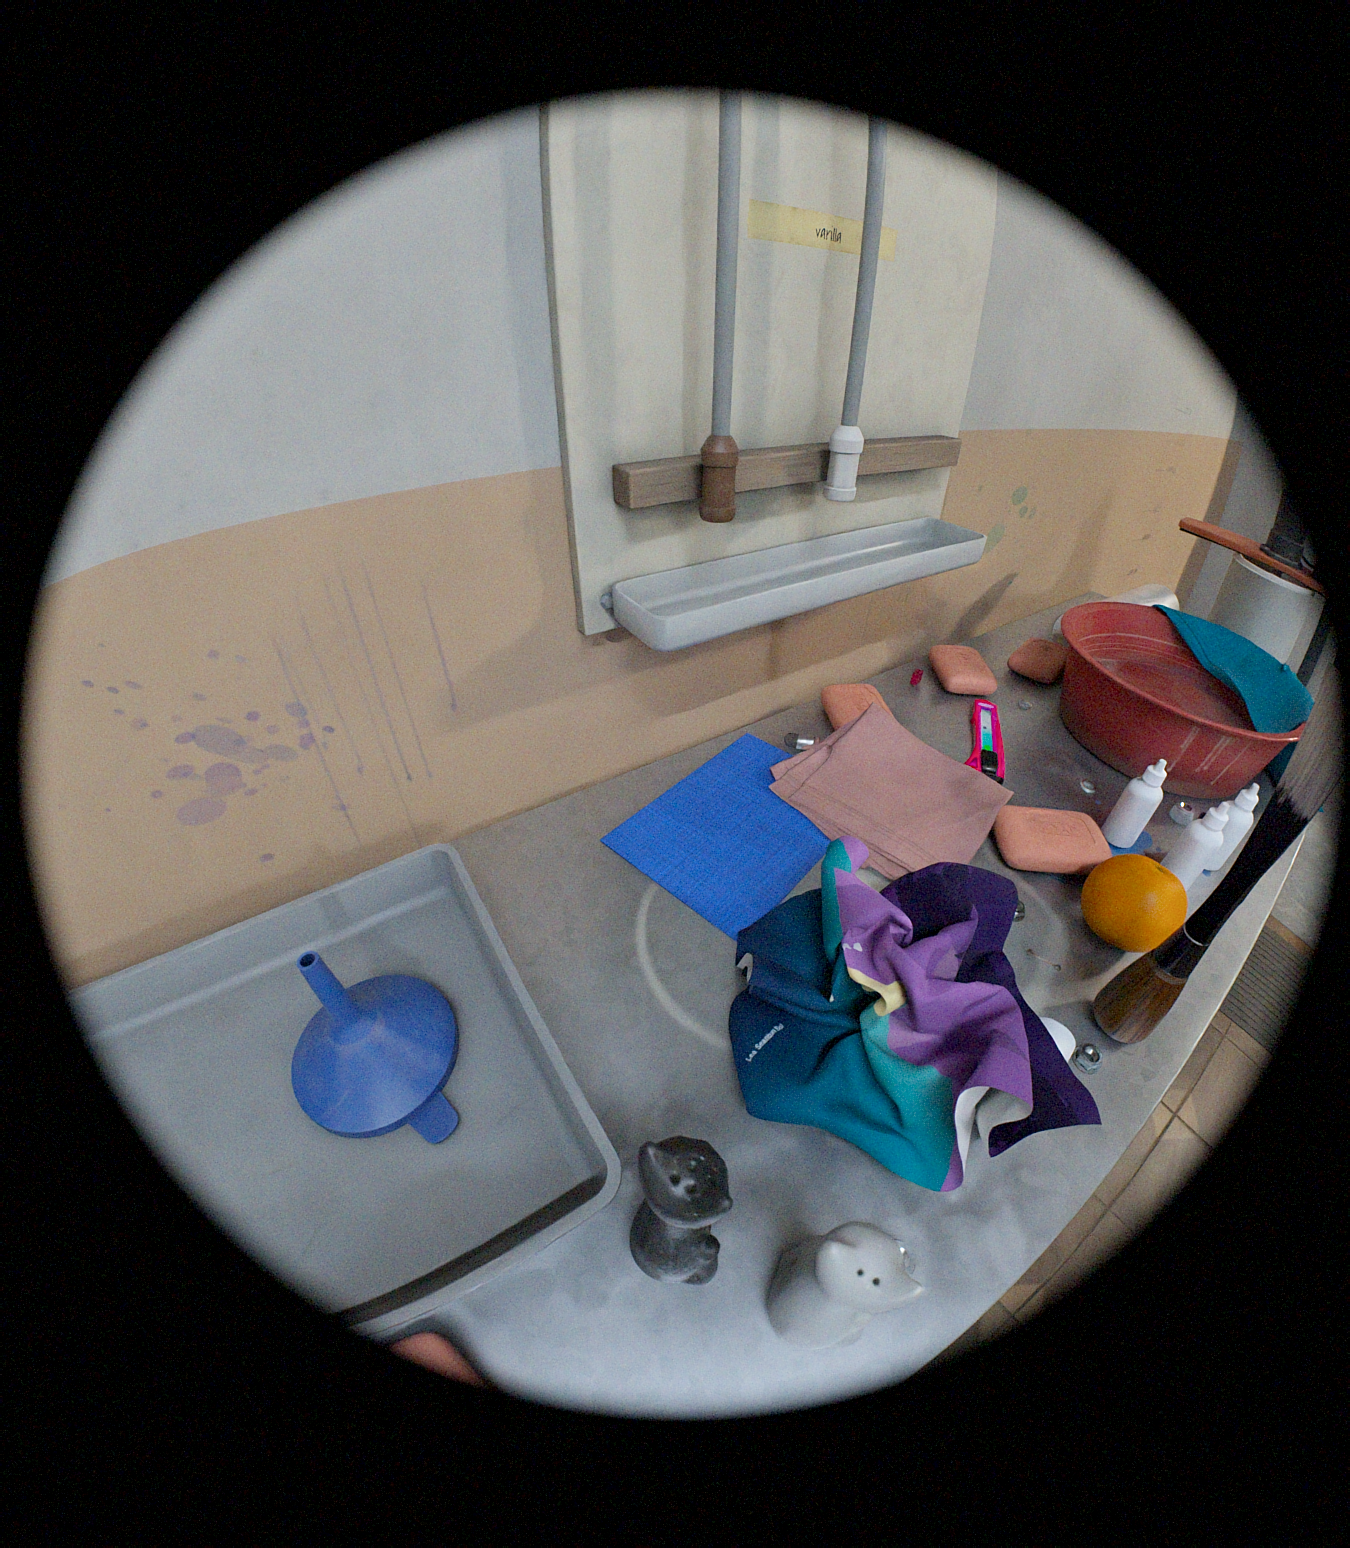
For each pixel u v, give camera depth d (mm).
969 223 415
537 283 307
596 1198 244
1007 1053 263
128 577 269
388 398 300
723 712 596
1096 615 635
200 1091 298
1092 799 518
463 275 285
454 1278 239
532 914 417
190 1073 305
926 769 532
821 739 589
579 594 421
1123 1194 909
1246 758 465
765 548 490
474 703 433
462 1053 332
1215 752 470
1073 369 618
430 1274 240
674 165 292
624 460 381
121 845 333
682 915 417
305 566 322
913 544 585
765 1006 358
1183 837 411
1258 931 391
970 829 473
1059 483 729
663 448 392
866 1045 315
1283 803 230
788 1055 321
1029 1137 293
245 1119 289
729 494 380
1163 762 422
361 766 408
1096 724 552
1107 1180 937
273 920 362
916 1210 268
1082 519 818
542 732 482
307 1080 294
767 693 619
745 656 570
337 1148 283
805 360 413
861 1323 204
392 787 431
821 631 614
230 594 305
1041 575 831
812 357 414
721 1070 330
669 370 364
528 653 436
